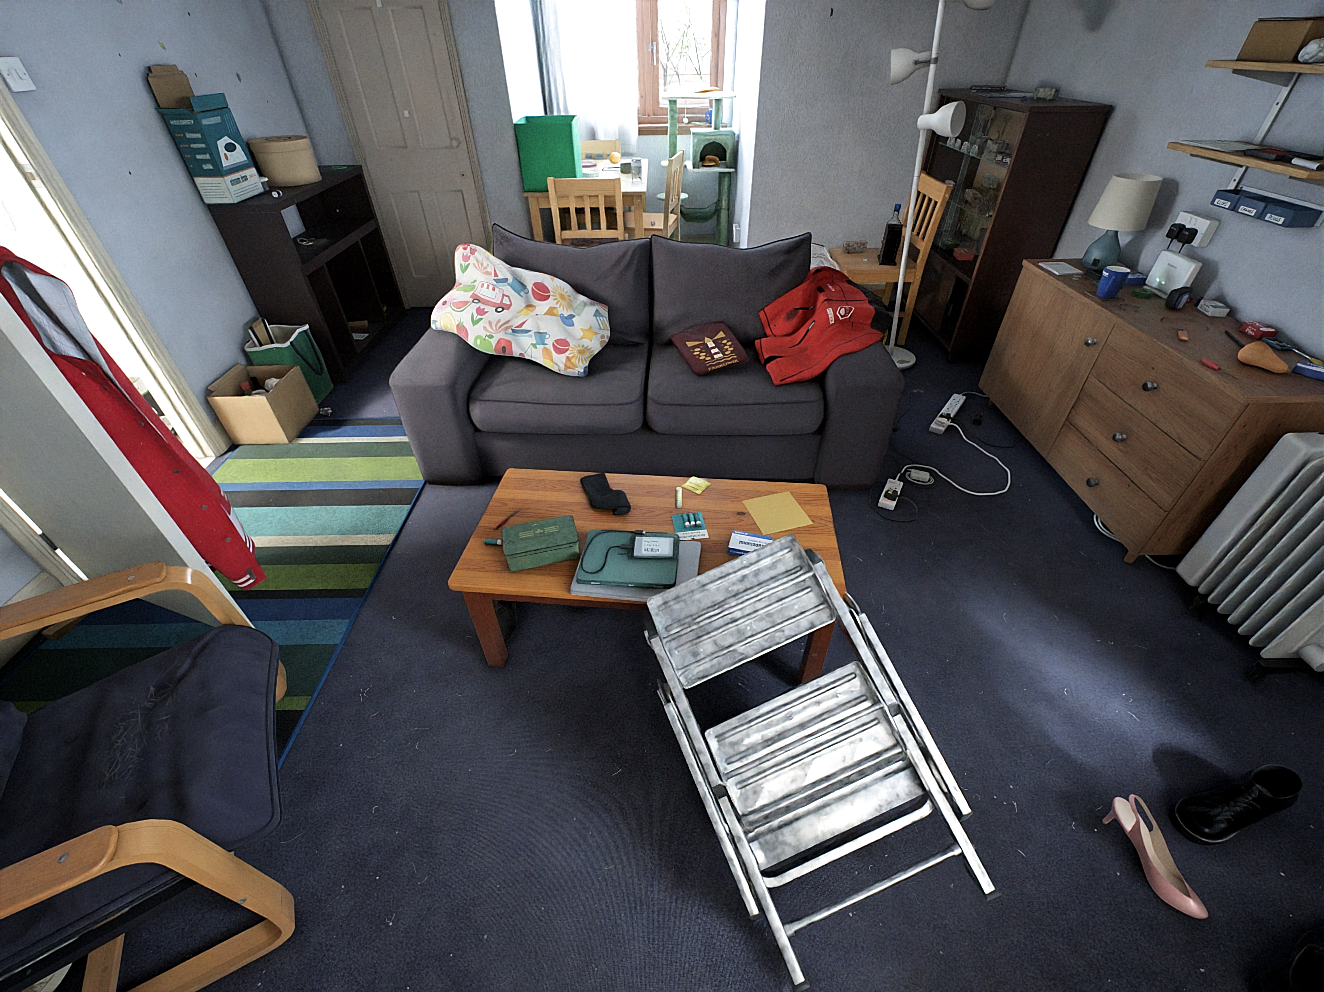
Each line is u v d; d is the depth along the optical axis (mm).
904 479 2390
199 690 1226
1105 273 2046
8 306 1141
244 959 1155
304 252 2928
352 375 3201
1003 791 1415
